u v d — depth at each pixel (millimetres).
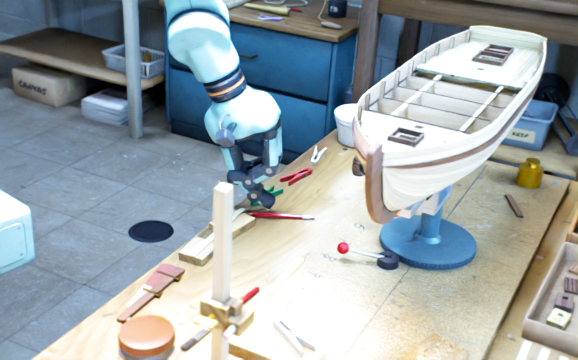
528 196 1340
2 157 3218
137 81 3348
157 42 3924
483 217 1264
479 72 1171
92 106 3588
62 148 3327
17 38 3916
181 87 3386
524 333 1014
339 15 3155
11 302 2356
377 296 1049
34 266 2529
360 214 1249
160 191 3030
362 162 902
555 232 1271
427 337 942
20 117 3594
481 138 924
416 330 987
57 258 2576
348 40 3050
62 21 4163
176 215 2869
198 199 2989
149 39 3942
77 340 964
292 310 1010
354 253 1143
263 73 3163
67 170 3146
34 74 3726
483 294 1069
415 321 1005
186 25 1061
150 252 2636
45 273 2497
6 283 2440
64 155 3267
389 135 922
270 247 1179
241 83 1134
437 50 1230
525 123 2744
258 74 3176
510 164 3286
